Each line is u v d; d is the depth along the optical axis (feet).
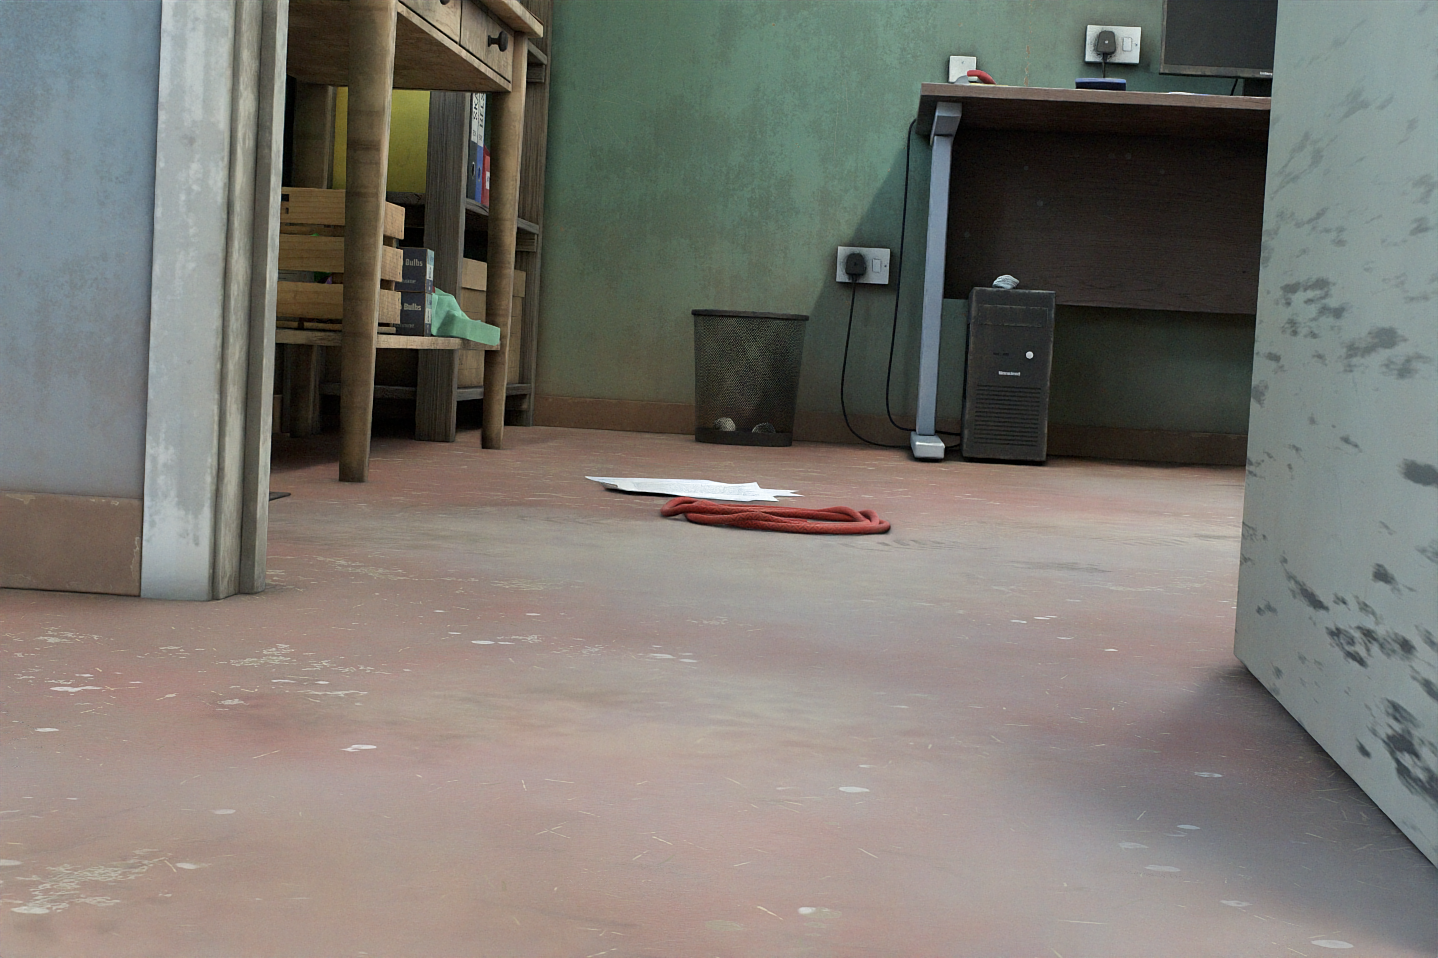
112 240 5.007
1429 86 3.123
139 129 4.986
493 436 12.416
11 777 3.006
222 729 3.443
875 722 3.838
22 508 5.025
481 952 2.276
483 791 3.080
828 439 15.881
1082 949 2.413
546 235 16.001
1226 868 2.848
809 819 3.011
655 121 15.885
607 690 4.033
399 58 11.007
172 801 2.910
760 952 2.332
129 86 4.982
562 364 16.047
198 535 4.996
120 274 5.010
